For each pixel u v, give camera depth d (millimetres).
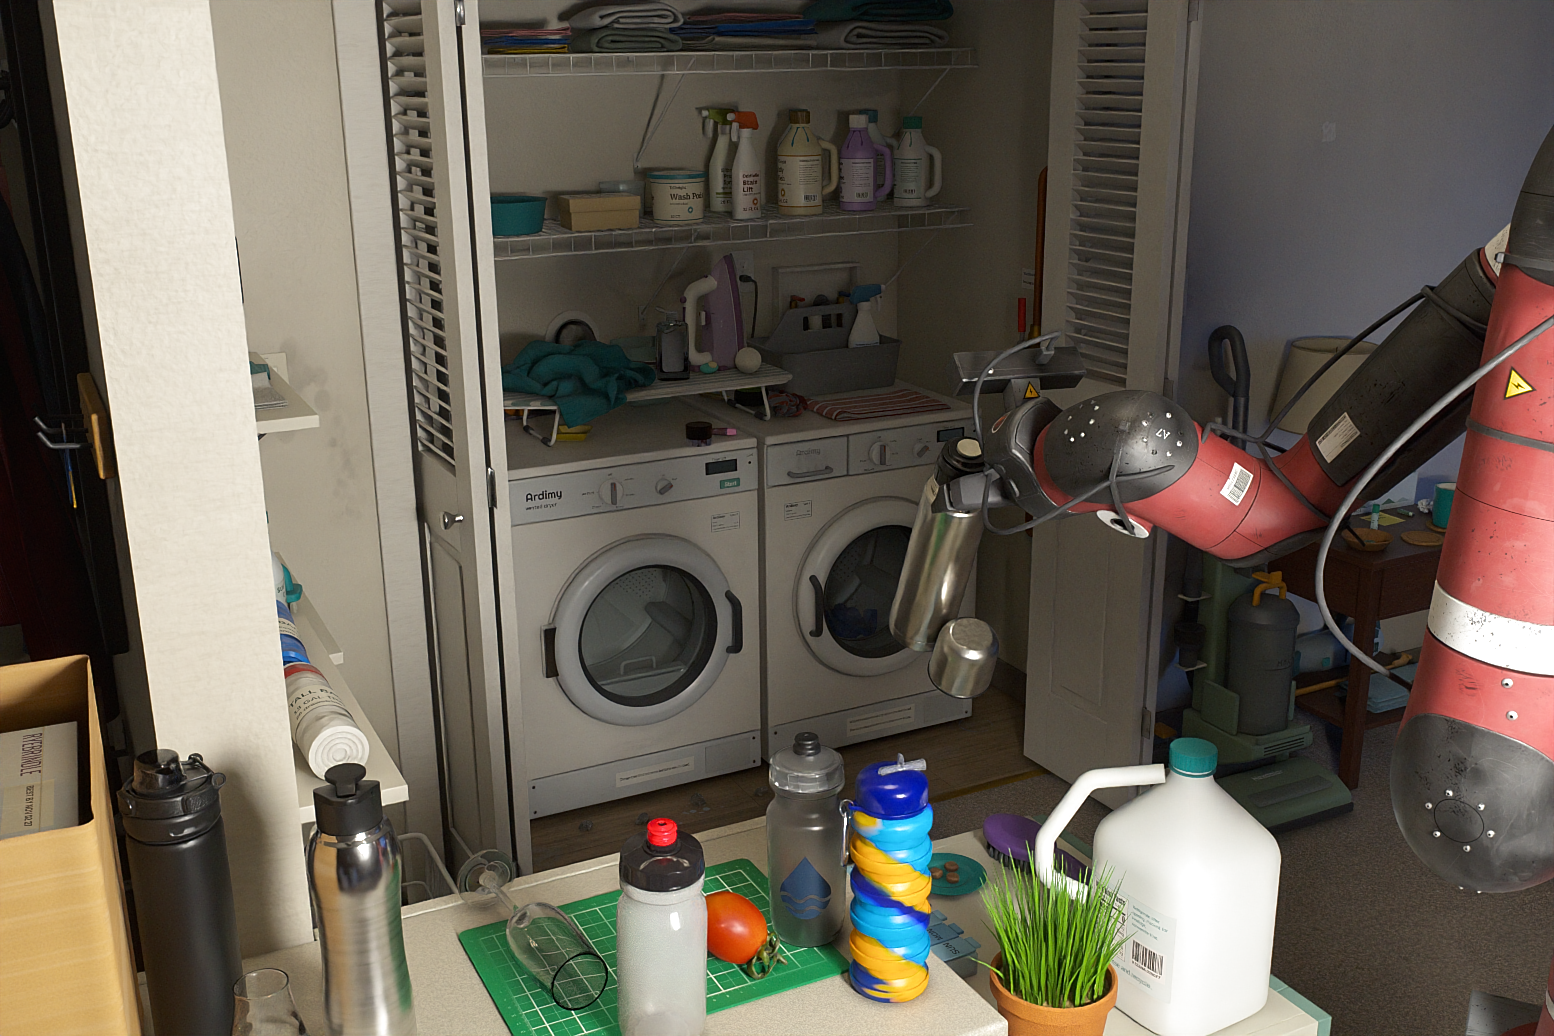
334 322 2714
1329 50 3573
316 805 1168
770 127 4132
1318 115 3609
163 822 1165
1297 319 3747
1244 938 1410
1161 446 1156
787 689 3736
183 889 1184
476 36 2395
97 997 981
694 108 4022
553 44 3490
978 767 3778
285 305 2669
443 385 2645
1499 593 906
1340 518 886
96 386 1385
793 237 3798
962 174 4063
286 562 2785
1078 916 1365
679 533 3491
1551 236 860
